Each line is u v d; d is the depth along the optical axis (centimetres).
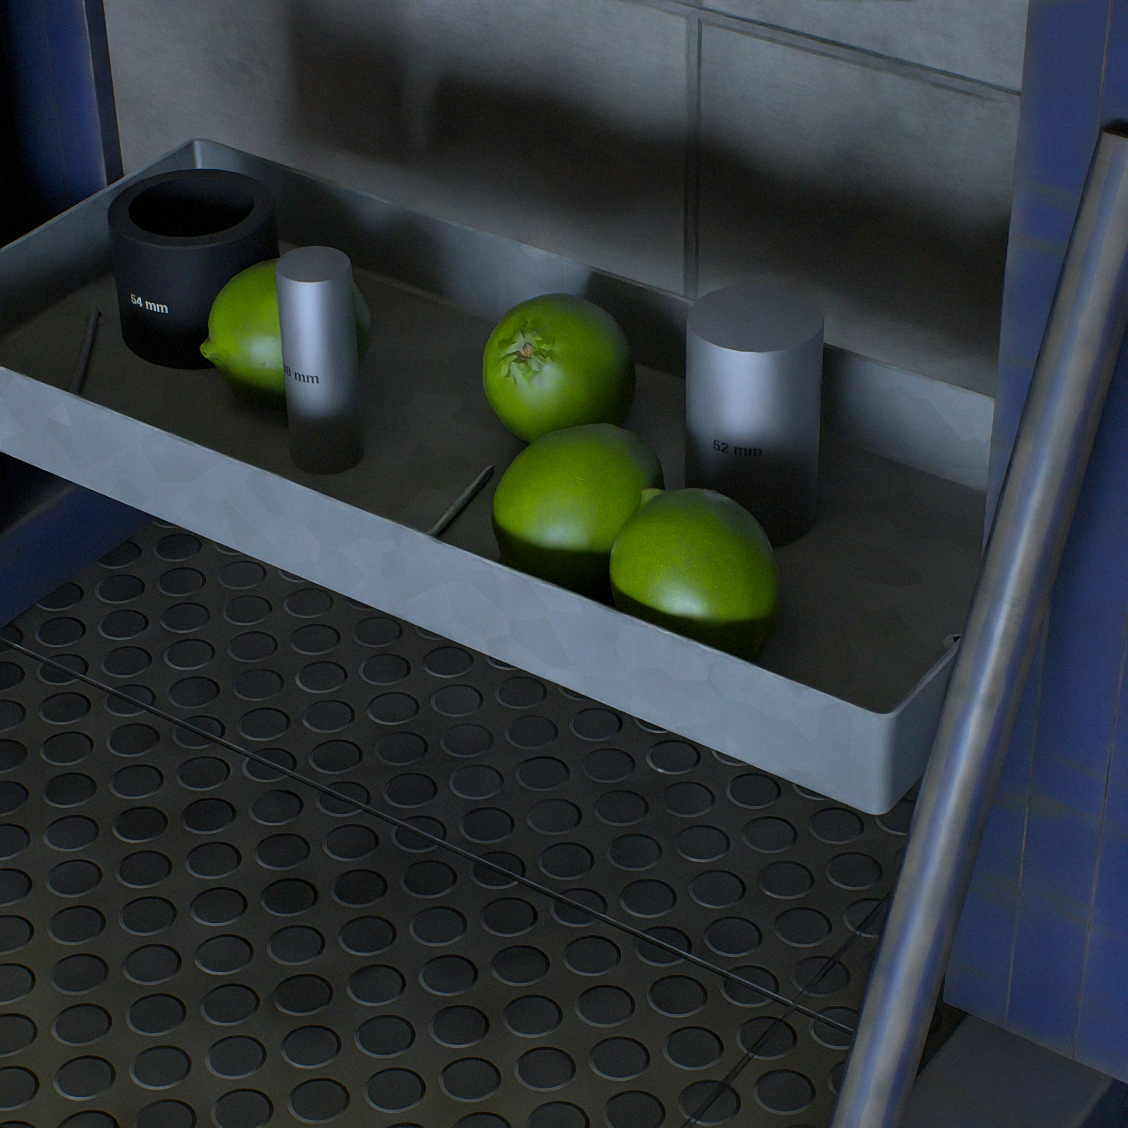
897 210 134.1
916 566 108.3
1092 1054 101.8
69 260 125.3
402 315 124.5
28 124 128.9
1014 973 102.1
